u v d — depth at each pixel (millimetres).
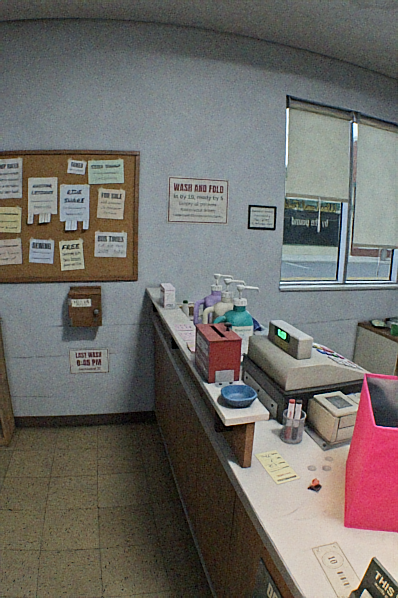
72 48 2087
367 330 2988
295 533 667
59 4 1830
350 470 792
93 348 2537
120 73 2214
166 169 2434
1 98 2035
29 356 2427
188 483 1596
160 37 2223
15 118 2094
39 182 2213
